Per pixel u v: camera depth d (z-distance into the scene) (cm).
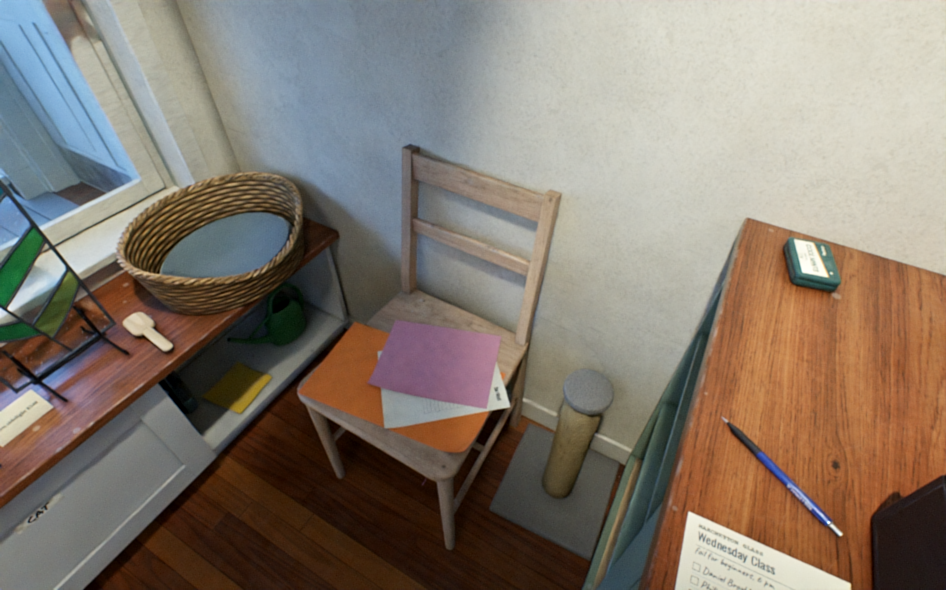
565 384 103.6
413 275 127.5
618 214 93.2
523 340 117.2
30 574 100.0
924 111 61.5
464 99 93.9
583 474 140.4
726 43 67.3
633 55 74.1
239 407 144.2
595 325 115.6
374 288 154.7
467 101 93.9
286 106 120.6
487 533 130.8
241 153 143.5
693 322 100.6
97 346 110.5
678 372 107.0
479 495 138.0
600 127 84.0
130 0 106.8
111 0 103.7
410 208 113.6
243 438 148.4
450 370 112.5
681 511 46.0
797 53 64.2
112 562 123.3
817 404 54.9
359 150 117.6
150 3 111.6
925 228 69.6
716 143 76.3
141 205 135.1
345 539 128.7
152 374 105.5
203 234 131.2
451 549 127.5
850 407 54.8
